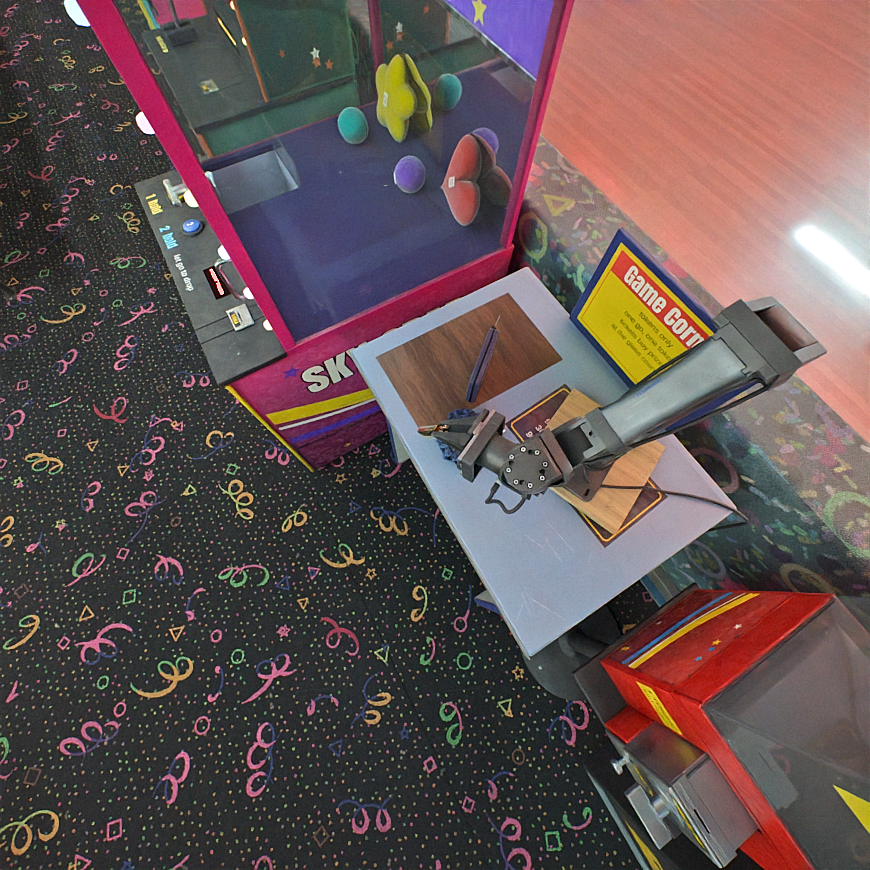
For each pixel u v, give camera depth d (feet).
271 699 4.585
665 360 2.433
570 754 4.392
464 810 4.207
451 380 2.863
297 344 3.141
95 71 9.340
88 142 8.359
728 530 3.229
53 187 7.836
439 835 4.130
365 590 5.031
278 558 5.177
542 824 4.165
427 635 4.837
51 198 7.718
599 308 2.725
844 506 2.522
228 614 4.924
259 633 4.844
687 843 2.793
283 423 4.007
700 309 2.077
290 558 5.177
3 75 9.275
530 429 2.719
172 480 5.574
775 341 1.338
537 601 2.309
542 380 2.868
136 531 5.306
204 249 3.517
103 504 5.444
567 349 2.969
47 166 8.071
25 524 5.340
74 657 4.744
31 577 5.085
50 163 8.106
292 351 3.156
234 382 3.101
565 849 4.090
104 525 5.336
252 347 3.126
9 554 5.192
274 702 4.574
